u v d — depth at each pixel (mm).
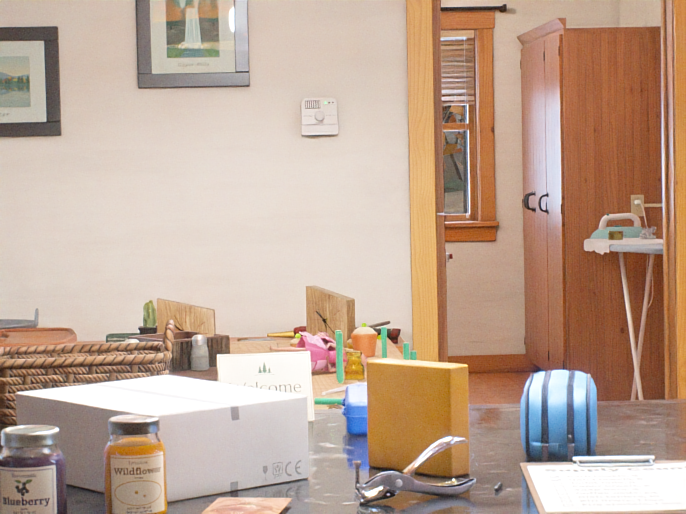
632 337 8655
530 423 2220
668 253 6382
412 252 6224
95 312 6192
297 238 6219
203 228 6198
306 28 6183
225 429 2069
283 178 6205
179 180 6185
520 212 10692
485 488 2065
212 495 2058
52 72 6119
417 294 6233
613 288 9327
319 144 6206
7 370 2481
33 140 6149
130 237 6186
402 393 2178
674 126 6270
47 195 6162
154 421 1920
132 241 6187
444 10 10503
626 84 9275
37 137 6149
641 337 8728
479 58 10609
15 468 1870
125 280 6192
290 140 6200
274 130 6195
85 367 2494
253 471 2097
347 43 6193
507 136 10663
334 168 6213
